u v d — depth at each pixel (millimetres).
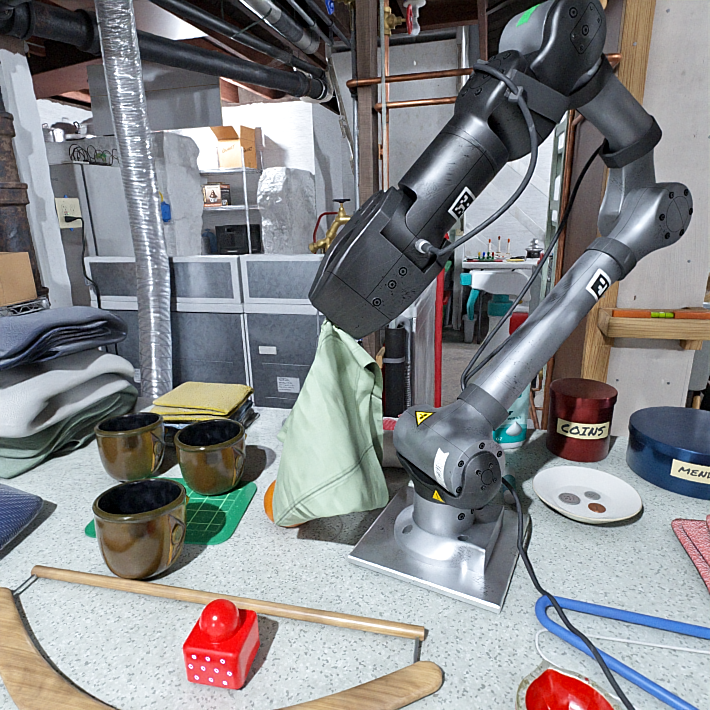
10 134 1797
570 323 528
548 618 436
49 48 3361
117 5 1563
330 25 2652
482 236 5700
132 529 477
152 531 485
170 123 3107
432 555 506
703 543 517
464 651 420
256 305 1875
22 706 375
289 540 566
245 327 1915
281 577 510
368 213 448
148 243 1766
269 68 3023
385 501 551
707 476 606
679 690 382
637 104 498
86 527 596
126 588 492
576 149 1746
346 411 494
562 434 715
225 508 624
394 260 447
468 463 467
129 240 3108
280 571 518
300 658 418
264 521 602
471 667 405
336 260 445
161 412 793
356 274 445
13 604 473
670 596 471
